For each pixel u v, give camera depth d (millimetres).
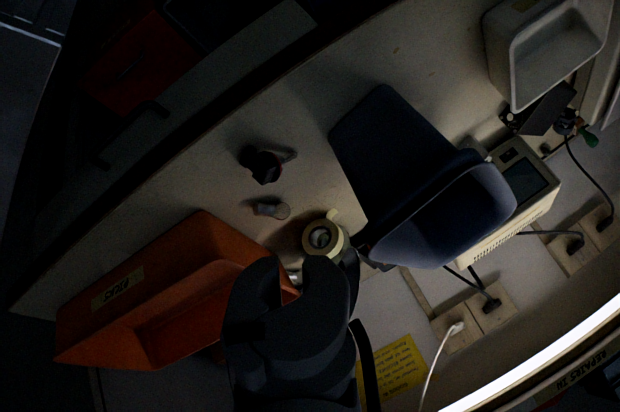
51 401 488
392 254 336
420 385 680
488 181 312
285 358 155
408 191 275
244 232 458
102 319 368
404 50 322
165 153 322
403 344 728
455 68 369
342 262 531
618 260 589
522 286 668
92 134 841
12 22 161
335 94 335
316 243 507
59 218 399
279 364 155
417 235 413
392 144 313
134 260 388
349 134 349
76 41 825
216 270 498
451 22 313
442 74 369
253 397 156
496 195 363
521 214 491
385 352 738
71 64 752
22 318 620
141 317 523
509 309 638
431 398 660
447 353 659
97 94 734
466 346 673
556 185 480
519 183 510
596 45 354
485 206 415
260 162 329
